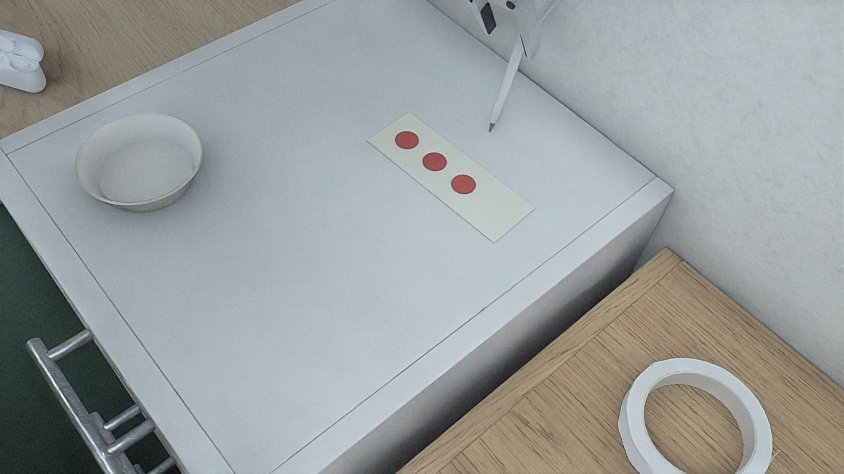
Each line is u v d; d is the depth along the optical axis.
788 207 0.503
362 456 0.471
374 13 0.680
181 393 0.456
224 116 0.595
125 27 0.786
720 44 0.478
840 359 0.538
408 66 0.641
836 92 0.434
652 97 0.546
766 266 0.546
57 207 0.534
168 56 0.763
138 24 0.790
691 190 0.564
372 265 0.518
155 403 0.451
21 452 0.953
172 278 0.504
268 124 0.592
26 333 0.816
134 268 0.507
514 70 0.582
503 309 0.503
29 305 0.792
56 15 0.792
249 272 0.510
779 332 0.571
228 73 0.624
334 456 0.438
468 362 0.496
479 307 0.503
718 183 0.540
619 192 0.569
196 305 0.492
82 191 0.543
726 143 0.515
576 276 0.541
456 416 0.573
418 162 0.576
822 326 0.535
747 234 0.544
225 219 0.535
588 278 0.571
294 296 0.500
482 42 0.667
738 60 0.473
